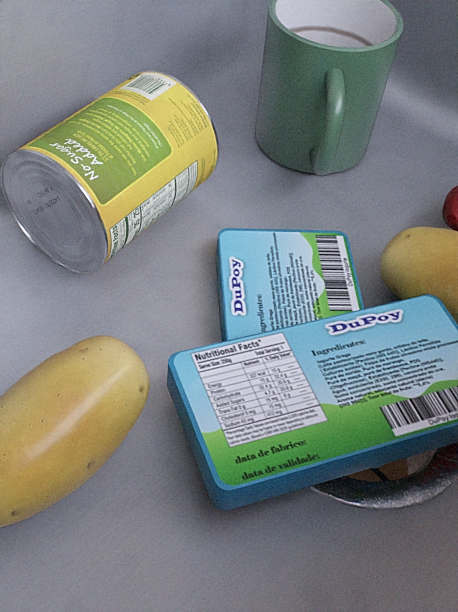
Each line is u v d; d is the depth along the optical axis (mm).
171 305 454
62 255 457
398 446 369
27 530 359
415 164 558
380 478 979
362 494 387
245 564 359
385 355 398
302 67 482
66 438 331
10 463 325
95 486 377
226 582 352
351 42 543
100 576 348
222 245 464
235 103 584
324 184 536
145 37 512
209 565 357
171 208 506
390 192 536
